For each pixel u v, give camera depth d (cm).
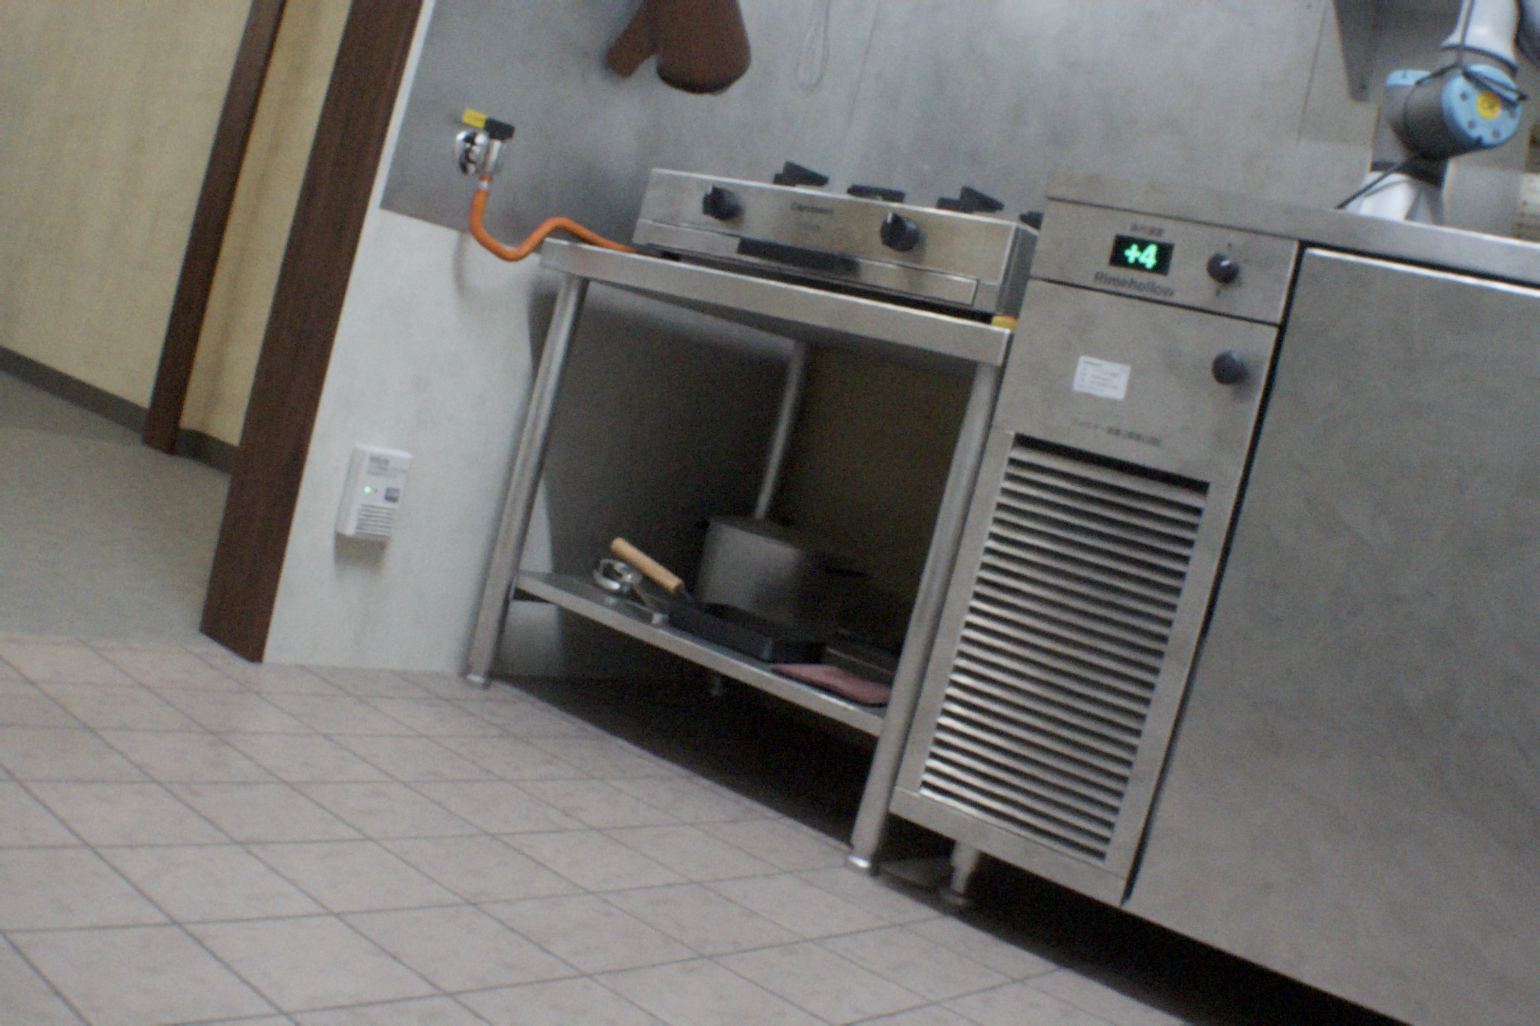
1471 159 200.6
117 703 168.4
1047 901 187.2
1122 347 163.4
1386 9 209.9
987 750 168.4
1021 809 165.3
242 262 377.9
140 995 102.9
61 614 198.8
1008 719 167.9
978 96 251.4
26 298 454.3
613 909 148.3
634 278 208.6
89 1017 97.4
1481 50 160.2
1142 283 162.7
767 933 152.5
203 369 378.5
